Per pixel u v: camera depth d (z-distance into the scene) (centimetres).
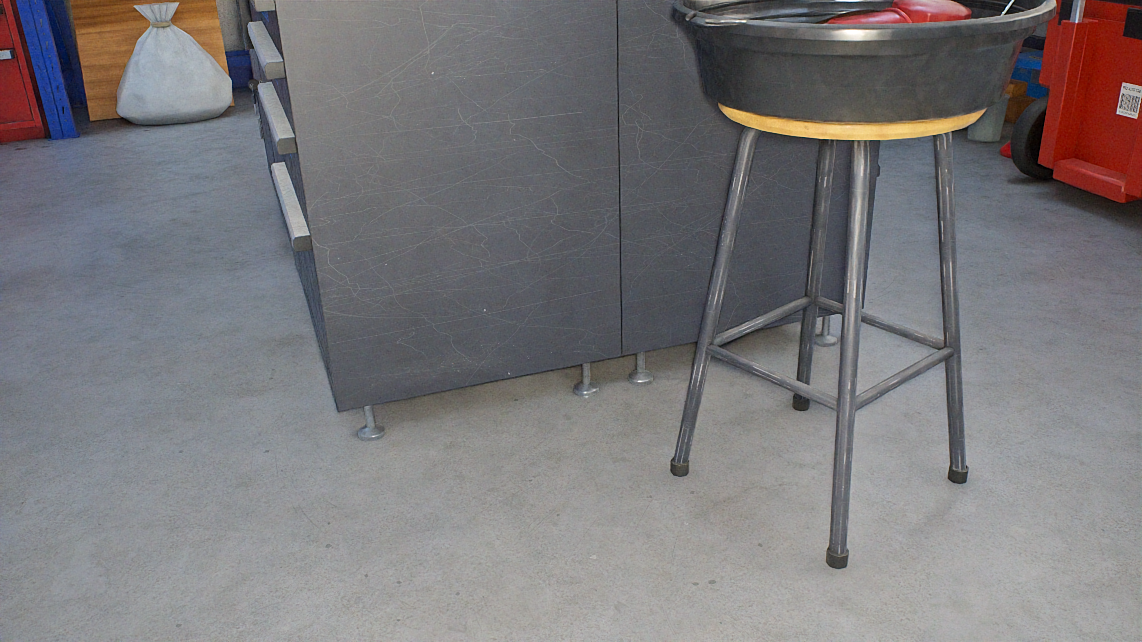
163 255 241.4
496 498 143.8
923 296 202.2
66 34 395.2
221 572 131.0
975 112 112.4
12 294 222.3
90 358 191.1
